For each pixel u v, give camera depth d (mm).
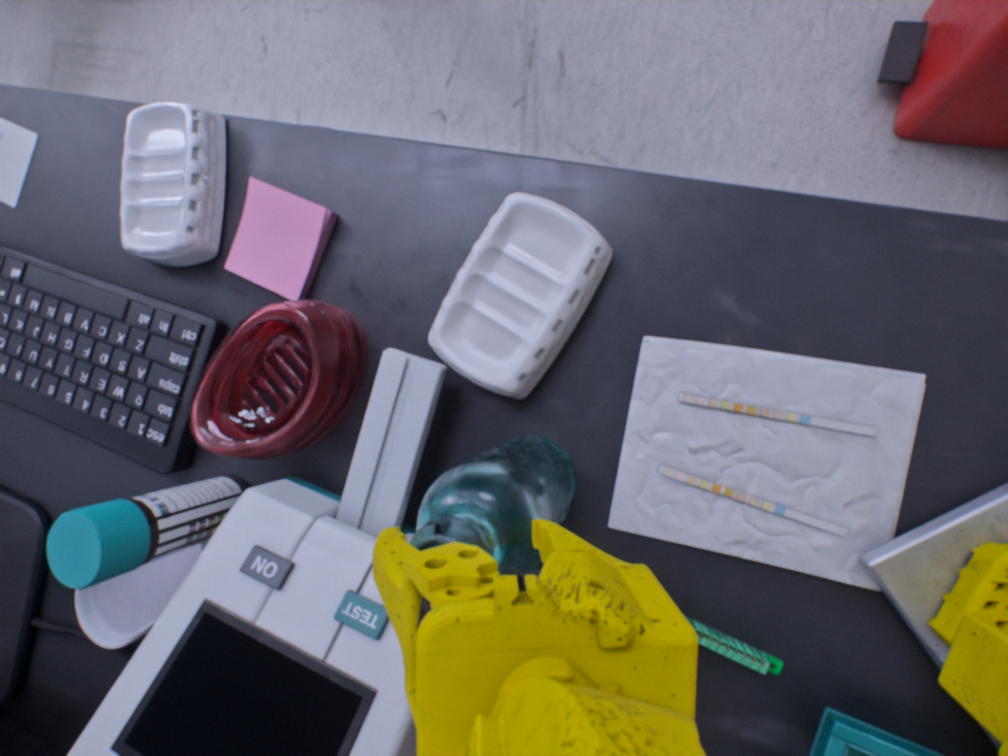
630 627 105
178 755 250
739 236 300
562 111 1248
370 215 366
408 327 357
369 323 365
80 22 1693
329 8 1432
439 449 349
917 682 273
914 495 274
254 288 393
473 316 322
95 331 411
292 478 362
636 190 316
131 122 393
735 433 296
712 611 301
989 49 775
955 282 271
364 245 367
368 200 367
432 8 1346
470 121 1313
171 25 1587
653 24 1192
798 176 1105
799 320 291
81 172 444
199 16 1557
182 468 399
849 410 280
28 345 428
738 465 295
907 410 273
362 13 1403
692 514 302
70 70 1702
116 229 432
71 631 431
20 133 464
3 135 470
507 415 337
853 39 1080
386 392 321
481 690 105
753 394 294
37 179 459
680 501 304
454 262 348
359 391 367
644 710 74
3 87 472
